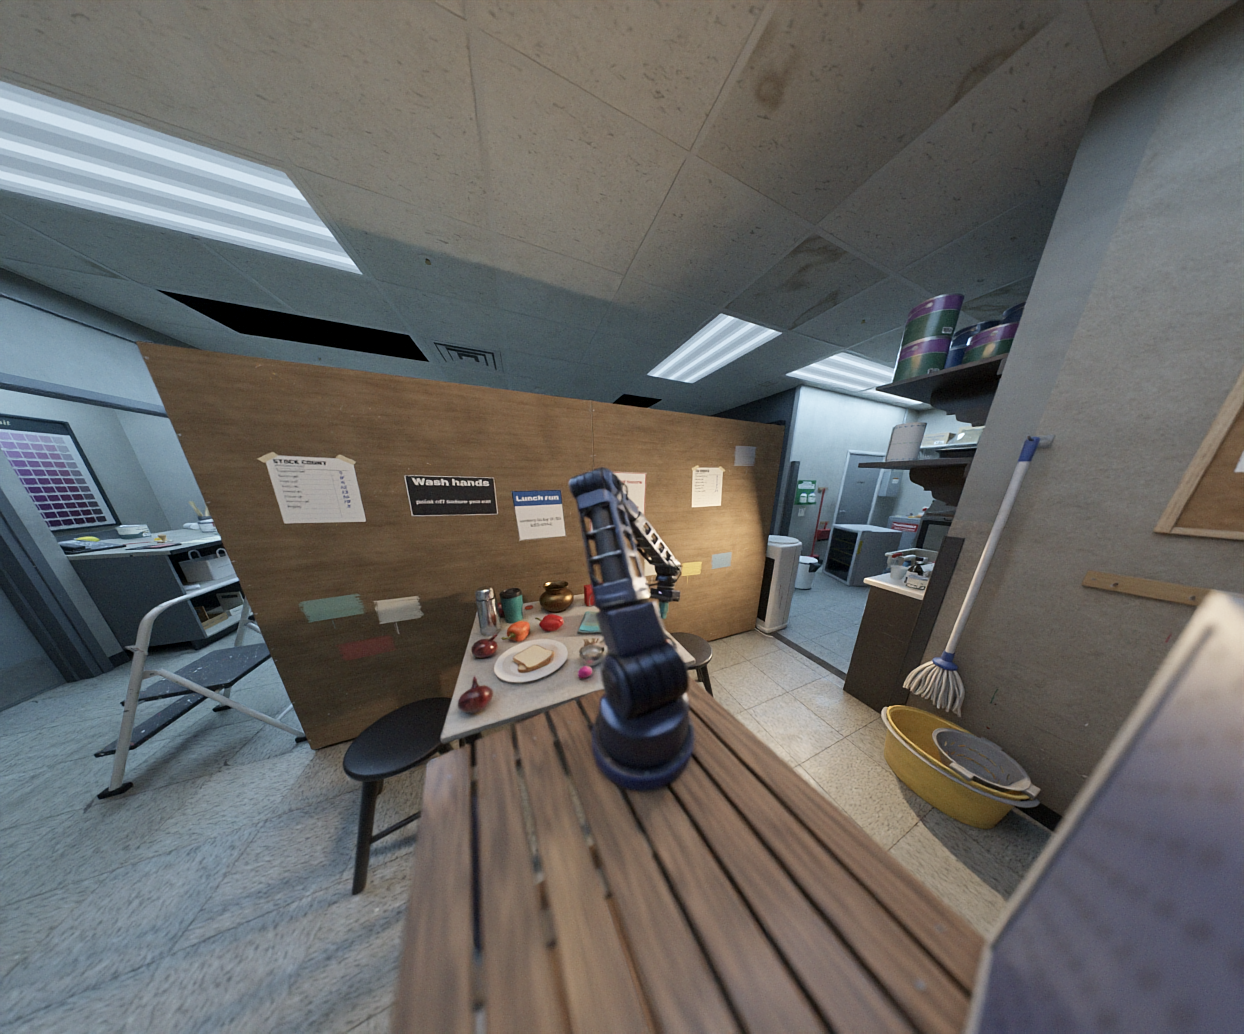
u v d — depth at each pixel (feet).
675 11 2.055
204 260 4.492
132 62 2.344
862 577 10.184
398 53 2.275
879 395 10.900
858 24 2.104
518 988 0.925
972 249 4.099
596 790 1.518
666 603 3.207
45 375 5.019
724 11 2.052
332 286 5.066
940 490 4.293
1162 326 2.303
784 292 5.072
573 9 2.052
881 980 0.950
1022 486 3.024
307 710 3.662
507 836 1.318
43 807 3.165
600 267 4.526
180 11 2.078
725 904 1.114
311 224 3.825
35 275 4.882
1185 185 2.177
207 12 2.085
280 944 2.259
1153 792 0.563
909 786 3.474
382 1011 1.982
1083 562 2.736
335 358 8.135
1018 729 3.217
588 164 3.059
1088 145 2.511
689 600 5.918
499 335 6.719
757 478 5.799
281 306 5.682
